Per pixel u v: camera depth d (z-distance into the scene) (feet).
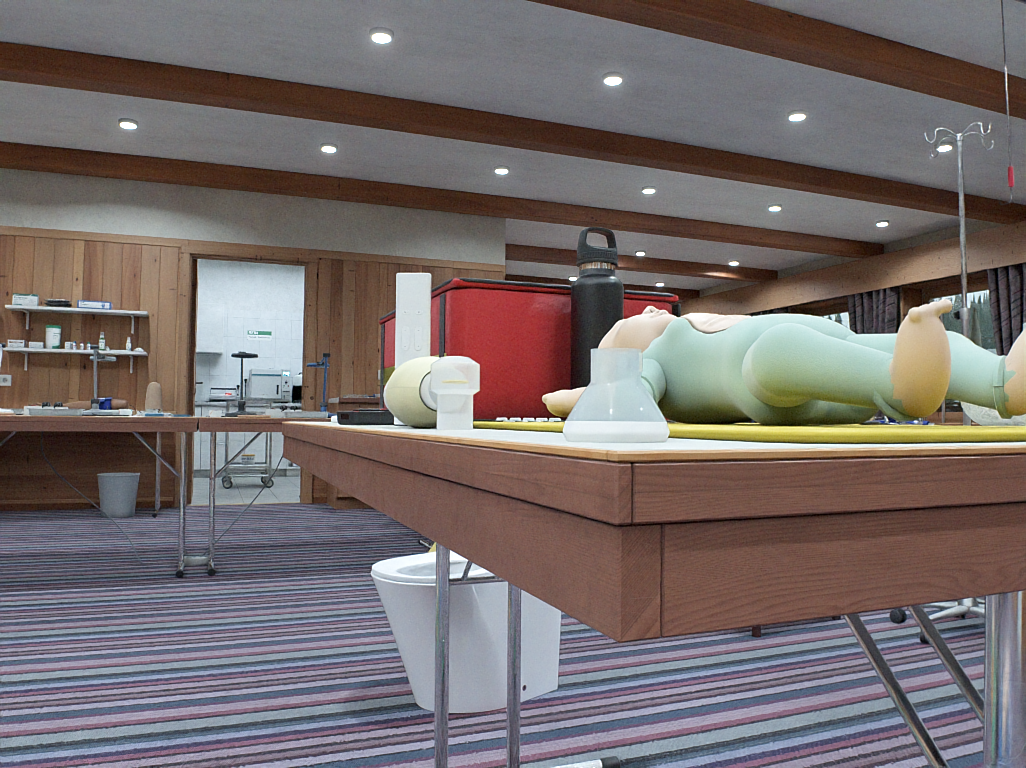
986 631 1.455
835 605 1.018
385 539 15.655
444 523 1.554
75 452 19.817
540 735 6.006
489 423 2.423
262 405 28.360
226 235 21.411
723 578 0.953
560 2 11.553
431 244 23.594
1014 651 1.408
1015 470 1.145
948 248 26.140
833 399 1.800
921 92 14.489
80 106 16.732
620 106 16.791
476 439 1.359
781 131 18.102
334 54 14.404
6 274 19.371
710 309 38.830
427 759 5.554
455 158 20.313
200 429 11.665
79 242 20.031
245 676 7.276
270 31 13.502
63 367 19.788
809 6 12.497
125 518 18.177
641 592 0.910
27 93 15.983
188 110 17.044
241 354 12.033
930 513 1.089
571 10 12.782
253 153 19.925
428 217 23.591
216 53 14.320
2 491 19.158
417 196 22.741
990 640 1.444
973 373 1.873
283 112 15.859
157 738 5.804
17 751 5.475
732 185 22.415
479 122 17.047
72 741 5.690
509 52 14.315
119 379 20.274
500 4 12.610
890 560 1.057
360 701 6.690
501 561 1.253
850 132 18.063
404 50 14.249
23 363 19.446
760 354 1.881
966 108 16.458
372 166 20.991
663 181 22.132
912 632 8.900
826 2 12.357
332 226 22.508
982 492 1.116
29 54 13.819
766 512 0.969
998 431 1.283
